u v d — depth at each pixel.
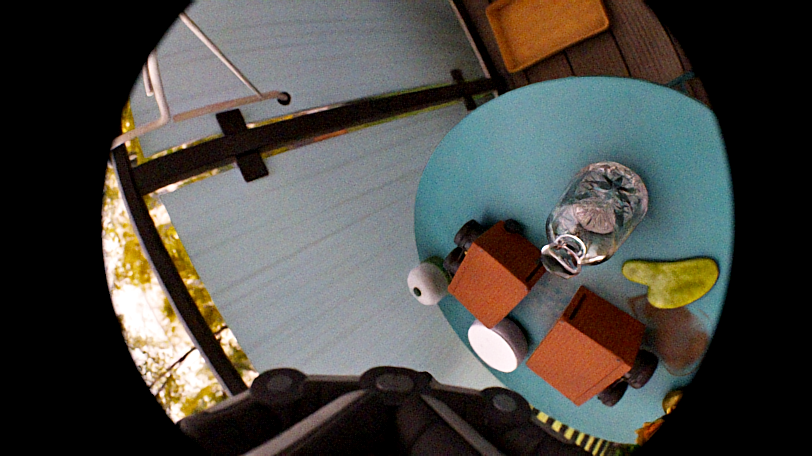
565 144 0.268
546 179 0.298
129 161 0.368
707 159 0.183
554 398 0.441
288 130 0.506
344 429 0.058
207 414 0.054
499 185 0.347
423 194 0.463
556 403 0.443
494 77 0.928
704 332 0.226
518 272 0.311
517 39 0.864
